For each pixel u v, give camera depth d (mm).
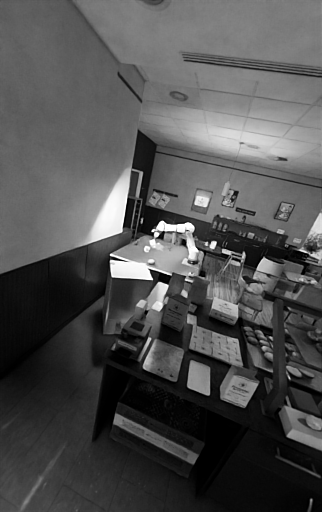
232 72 1657
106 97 1919
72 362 2079
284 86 1896
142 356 1217
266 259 4302
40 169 1497
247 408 1062
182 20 1264
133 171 5775
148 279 2336
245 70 1591
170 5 1179
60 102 1479
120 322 2598
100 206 2410
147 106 3302
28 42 1165
